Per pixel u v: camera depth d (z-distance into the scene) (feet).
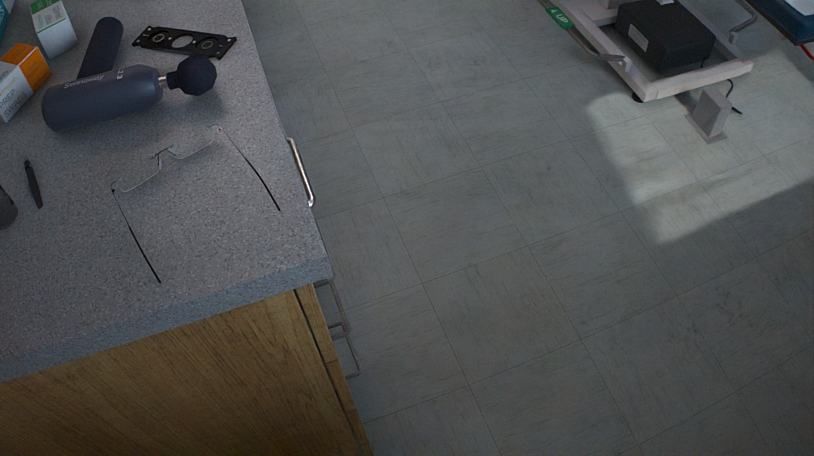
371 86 6.817
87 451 2.442
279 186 2.113
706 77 6.384
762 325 4.812
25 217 2.105
